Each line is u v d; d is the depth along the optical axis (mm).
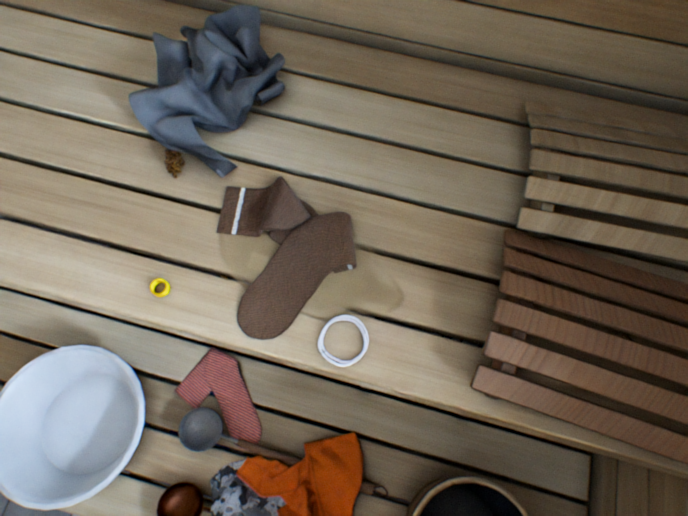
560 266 611
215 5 835
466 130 748
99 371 1016
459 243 675
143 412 910
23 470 908
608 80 759
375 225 684
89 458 970
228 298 639
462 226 685
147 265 655
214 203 692
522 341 556
